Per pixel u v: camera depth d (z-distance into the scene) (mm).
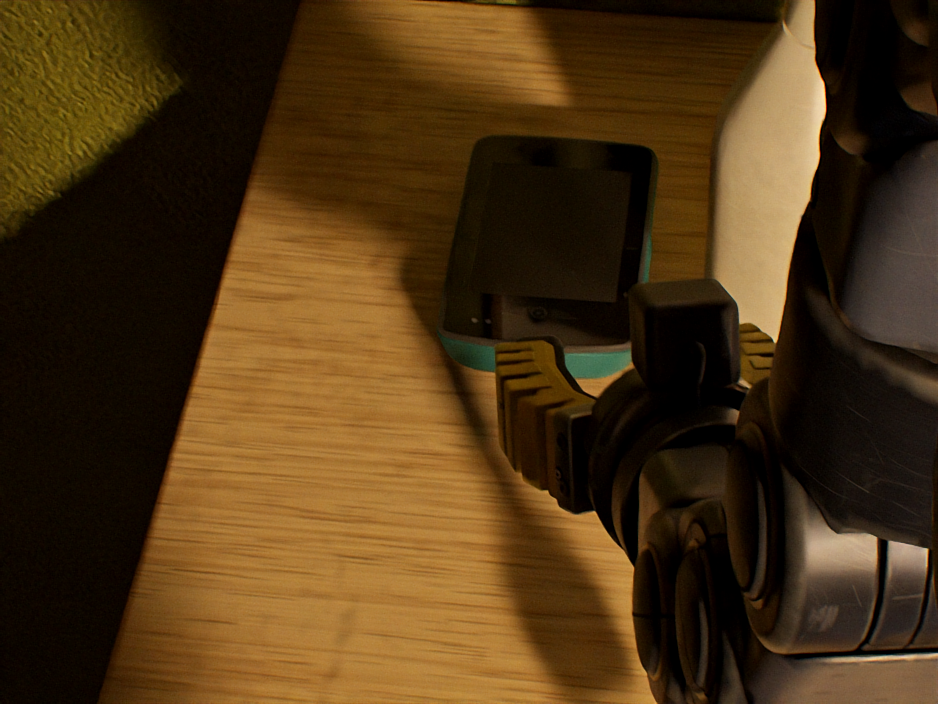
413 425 827
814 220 374
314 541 796
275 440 825
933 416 368
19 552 1286
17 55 1033
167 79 1031
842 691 438
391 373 843
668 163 908
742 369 665
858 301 359
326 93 940
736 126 743
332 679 759
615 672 758
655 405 610
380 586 783
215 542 797
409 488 809
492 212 861
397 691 756
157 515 805
